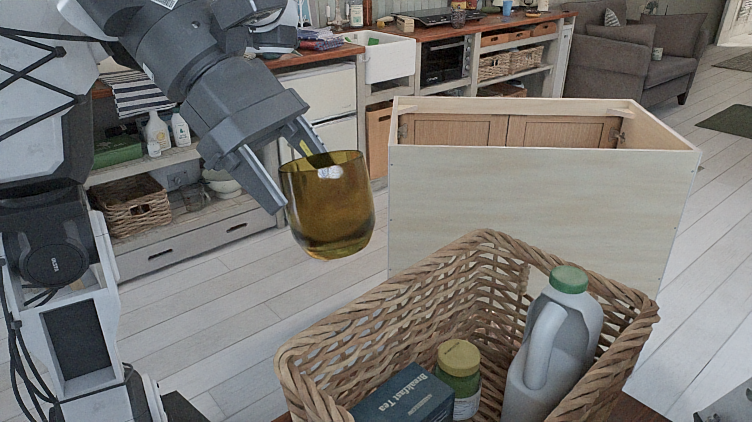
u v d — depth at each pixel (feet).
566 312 1.763
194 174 9.058
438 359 2.068
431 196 5.183
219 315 7.172
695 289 7.648
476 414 2.205
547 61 13.271
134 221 7.792
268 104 1.497
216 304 7.386
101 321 2.983
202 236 8.317
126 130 8.185
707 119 14.570
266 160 8.760
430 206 5.236
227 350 6.564
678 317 7.091
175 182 8.875
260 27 2.127
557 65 13.288
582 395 1.546
